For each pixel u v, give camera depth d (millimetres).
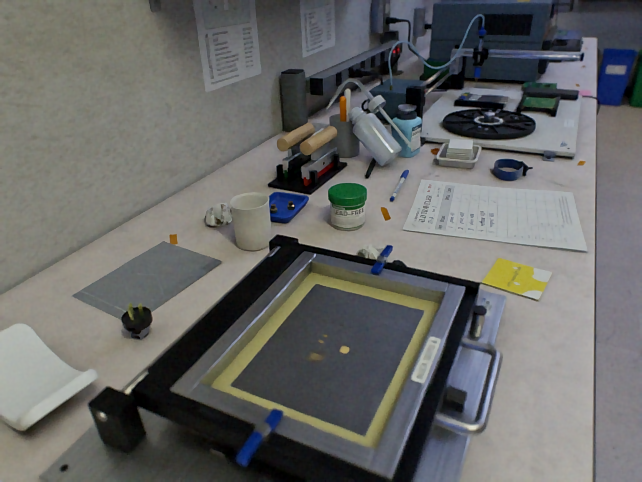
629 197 2910
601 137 3852
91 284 708
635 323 1934
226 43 1044
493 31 1629
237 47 1080
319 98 1490
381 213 870
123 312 647
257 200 788
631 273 2231
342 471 344
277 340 492
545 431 463
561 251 738
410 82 1401
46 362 550
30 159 703
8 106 661
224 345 463
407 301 540
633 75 4634
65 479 411
